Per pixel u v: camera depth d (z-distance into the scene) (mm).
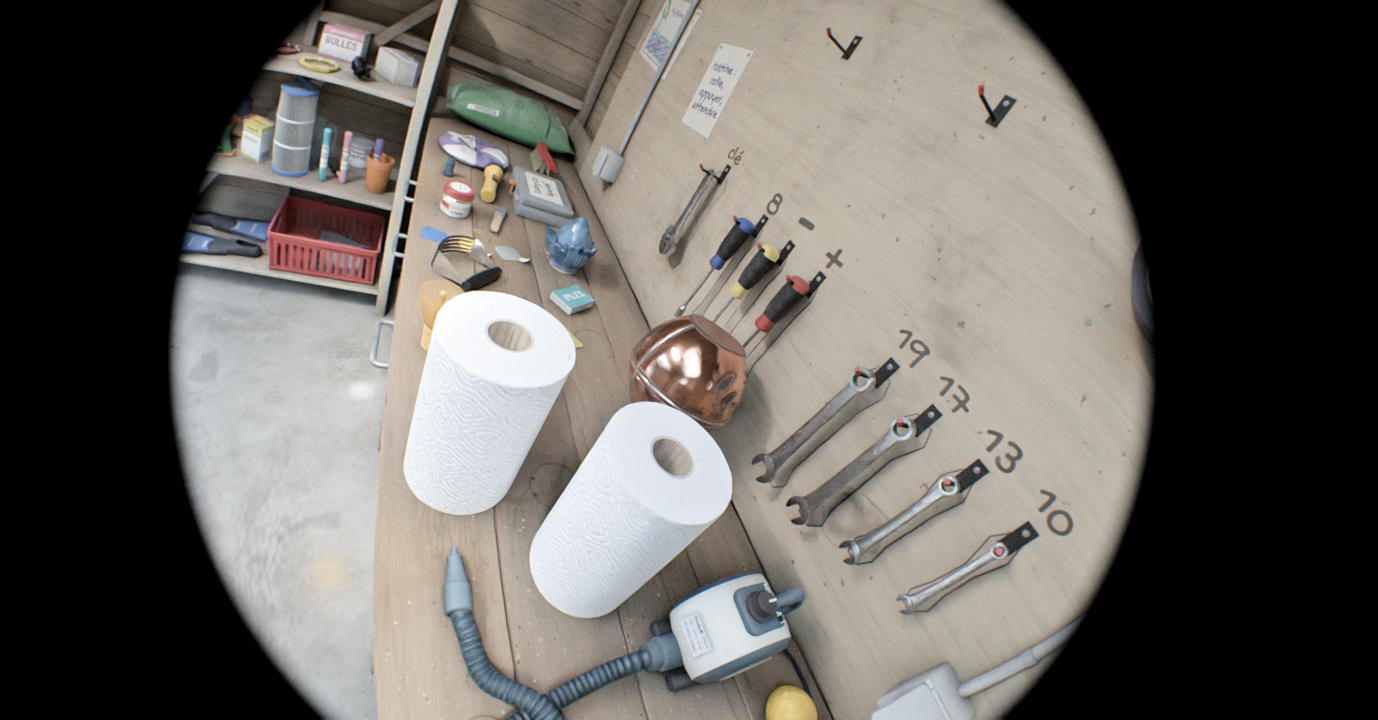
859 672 506
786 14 775
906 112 556
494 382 365
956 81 498
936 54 522
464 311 408
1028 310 417
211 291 1360
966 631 416
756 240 774
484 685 363
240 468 1057
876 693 482
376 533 429
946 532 456
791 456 650
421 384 418
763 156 786
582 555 410
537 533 505
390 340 1680
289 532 1029
